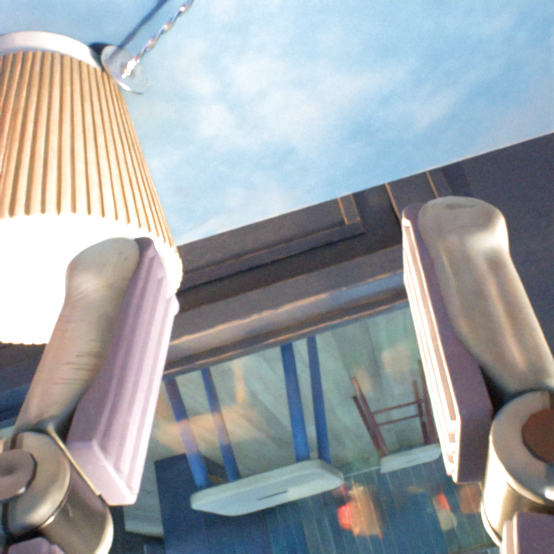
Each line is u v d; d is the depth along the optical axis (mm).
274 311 1020
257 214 445
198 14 291
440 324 74
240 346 1085
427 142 415
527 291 962
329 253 1088
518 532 56
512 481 60
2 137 237
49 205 218
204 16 293
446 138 416
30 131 239
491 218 84
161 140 358
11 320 291
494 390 69
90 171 236
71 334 83
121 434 79
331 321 1066
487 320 73
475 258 80
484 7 325
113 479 76
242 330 1056
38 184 223
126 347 83
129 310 85
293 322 1073
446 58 351
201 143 368
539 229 998
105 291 87
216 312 1040
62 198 222
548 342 924
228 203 426
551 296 950
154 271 94
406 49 339
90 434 72
